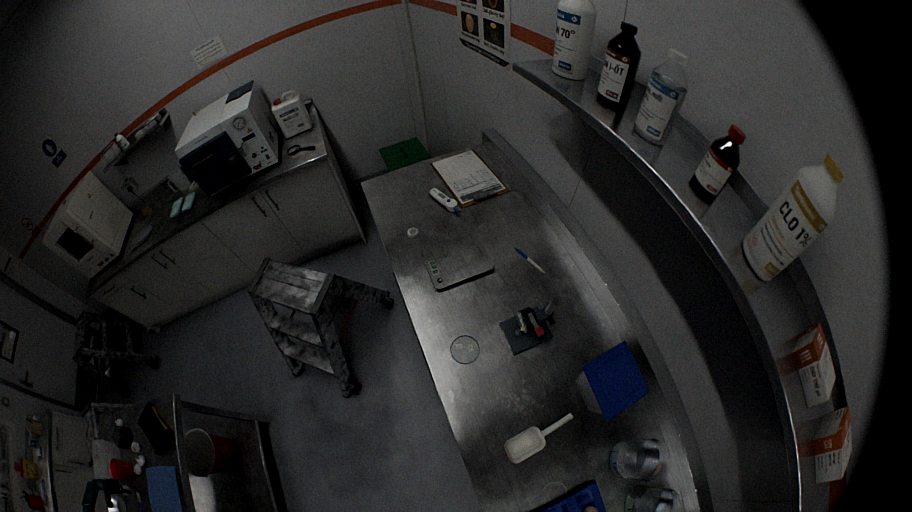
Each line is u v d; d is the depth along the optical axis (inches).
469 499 52.55
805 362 4.56
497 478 26.26
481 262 37.98
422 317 36.70
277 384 73.03
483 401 30.60
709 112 10.85
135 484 31.31
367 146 87.47
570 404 28.23
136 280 65.38
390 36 58.68
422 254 40.19
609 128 15.67
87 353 58.54
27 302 54.40
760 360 10.98
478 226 41.61
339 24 52.51
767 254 7.39
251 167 56.88
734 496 11.02
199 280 76.48
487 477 26.54
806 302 5.93
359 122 79.21
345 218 77.36
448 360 33.58
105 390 82.44
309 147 58.81
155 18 32.03
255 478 54.44
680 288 20.65
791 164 5.26
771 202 8.13
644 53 13.71
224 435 60.39
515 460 26.07
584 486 23.41
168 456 33.61
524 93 34.09
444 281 37.68
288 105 56.69
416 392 66.37
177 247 63.42
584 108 17.09
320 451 63.06
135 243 59.21
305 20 49.03
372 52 61.52
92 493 19.54
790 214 5.09
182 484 31.19
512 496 24.93
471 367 32.68
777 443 7.32
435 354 34.20
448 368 33.13
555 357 31.11
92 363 64.06
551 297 34.60
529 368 31.22
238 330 83.31
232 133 48.51
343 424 65.51
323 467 61.06
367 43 58.95
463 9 34.54
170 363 82.41
